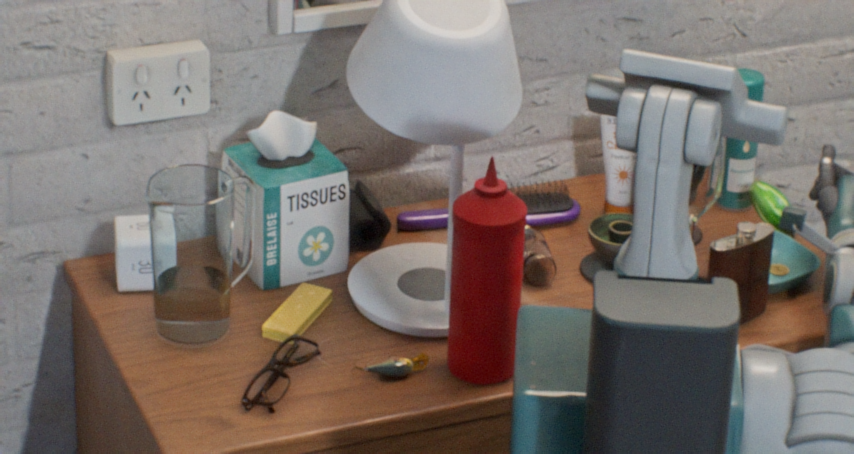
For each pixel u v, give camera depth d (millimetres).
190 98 2715
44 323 2802
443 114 2520
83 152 2729
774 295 2755
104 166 2746
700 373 1889
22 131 2687
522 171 2983
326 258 2739
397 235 2845
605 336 1885
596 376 1907
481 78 2518
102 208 2769
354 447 2501
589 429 1932
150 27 2696
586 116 2987
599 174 3009
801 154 3151
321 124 2838
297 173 2693
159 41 2707
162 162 2774
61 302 2800
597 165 3025
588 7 2922
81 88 2694
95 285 2711
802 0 3045
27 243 2749
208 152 2793
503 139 2951
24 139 2692
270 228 2682
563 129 2982
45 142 2704
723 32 3017
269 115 2706
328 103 2830
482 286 2504
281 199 2674
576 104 2973
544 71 2933
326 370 2570
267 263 2700
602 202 2942
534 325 2111
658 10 2964
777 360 2105
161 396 2511
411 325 2628
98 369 2700
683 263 2030
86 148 2730
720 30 3014
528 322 2115
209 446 2431
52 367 2832
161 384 2531
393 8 2517
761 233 2669
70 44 2666
